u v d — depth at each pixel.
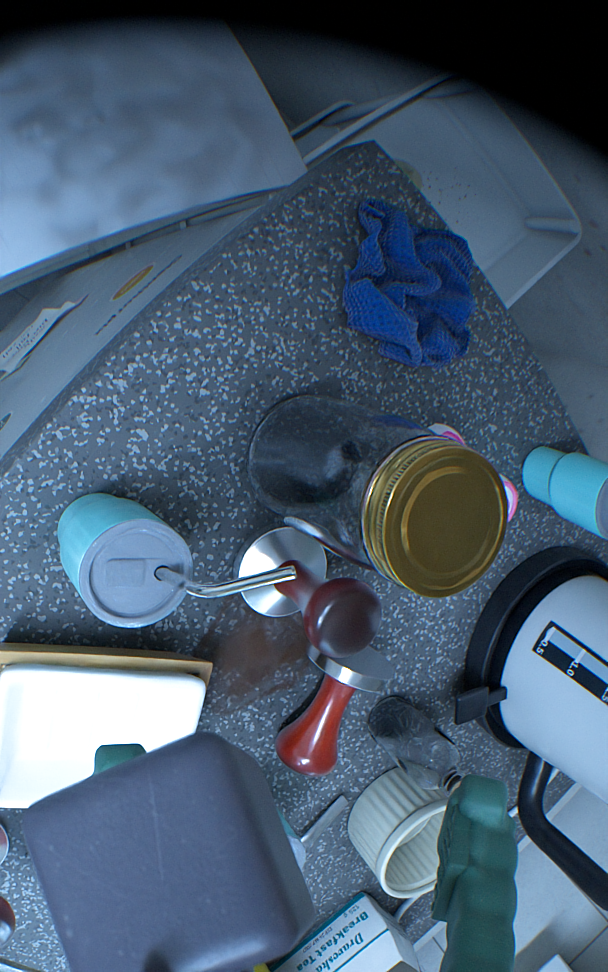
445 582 0.293
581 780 0.454
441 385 0.369
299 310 0.321
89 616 0.402
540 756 0.502
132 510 0.309
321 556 0.409
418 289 0.298
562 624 0.437
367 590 0.345
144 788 0.071
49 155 0.314
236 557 0.405
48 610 0.392
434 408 0.378
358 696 0.499
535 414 0.396
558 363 0.896
